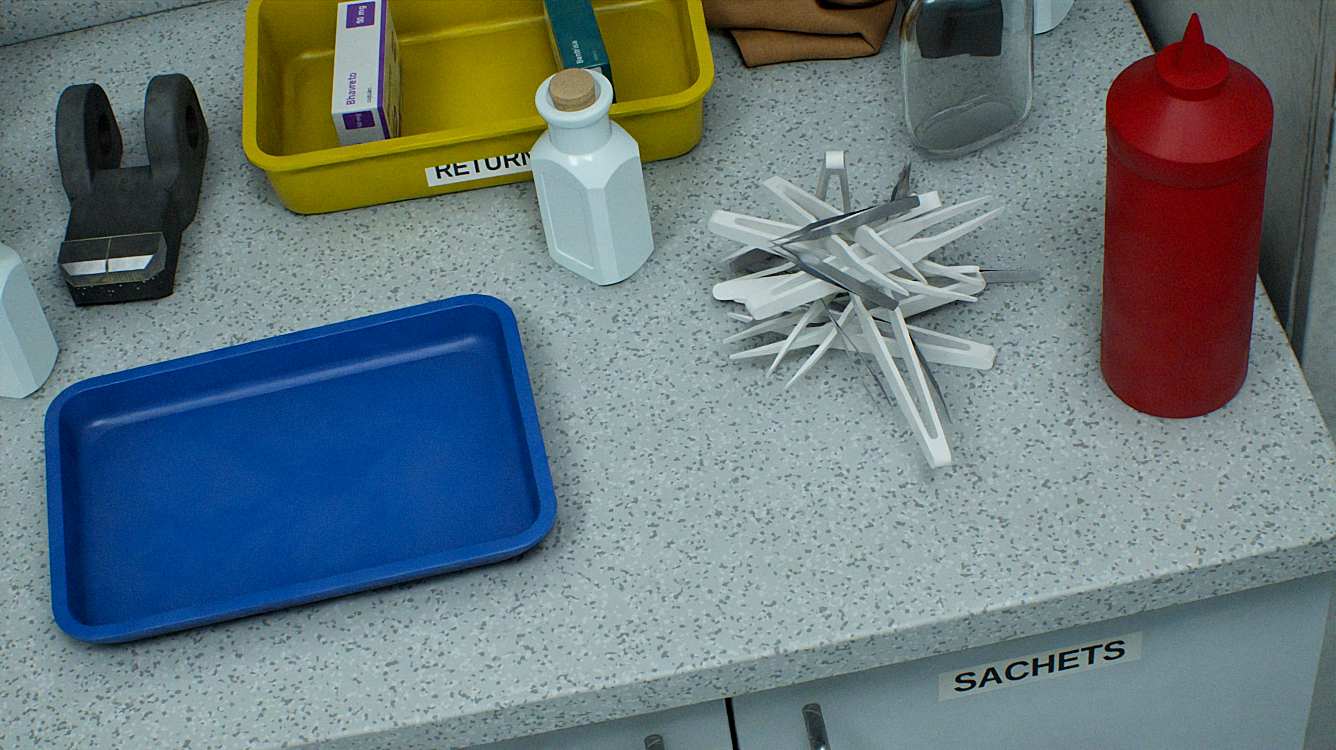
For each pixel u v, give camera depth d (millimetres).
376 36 1426
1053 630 1205
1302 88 1215
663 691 1189
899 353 1293
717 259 1359
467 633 1208
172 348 1360
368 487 1274
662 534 1235
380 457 1287
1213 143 1109
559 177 1306
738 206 1384
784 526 1230
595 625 1203
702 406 1289
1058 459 1239
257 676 1204
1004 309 1311
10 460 1318
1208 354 1210
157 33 1549
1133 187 1141
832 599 1197
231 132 1476
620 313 1340
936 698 1283
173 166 1399
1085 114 1404
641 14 1502
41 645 1231
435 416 1302
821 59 1460
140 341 1367
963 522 1219
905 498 1233
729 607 1201
